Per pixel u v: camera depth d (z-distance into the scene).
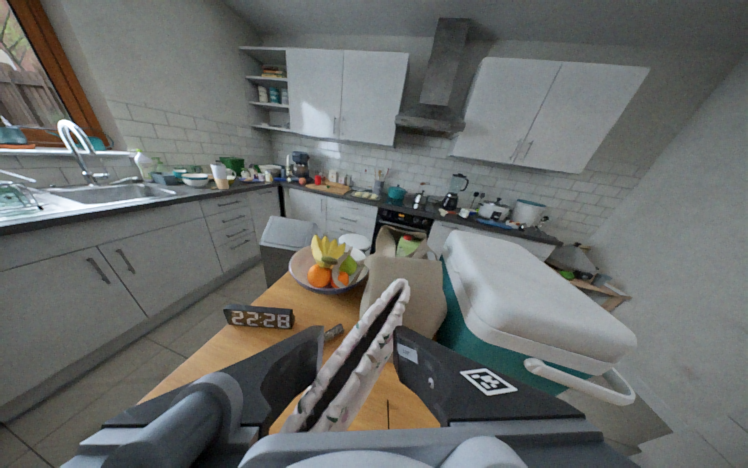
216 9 1.436
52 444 0.701
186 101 1.403
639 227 1.453
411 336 0.101
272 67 1.724
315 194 1.853
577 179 1.640
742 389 0.891
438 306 0.320
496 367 0.312
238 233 1.518
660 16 1.001
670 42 1.151
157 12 1.145
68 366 0.858
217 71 1.554
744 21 0.936
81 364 0.897
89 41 0.944
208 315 1.311
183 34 1.289
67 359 0.814
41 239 0.684
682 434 0.749
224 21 1.509
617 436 0.999
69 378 0.869
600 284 1.433
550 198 1.761
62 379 0.848
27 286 0.678
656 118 1.351
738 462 0.622
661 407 1.121
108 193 1.055
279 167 2.158
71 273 0.771
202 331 1.199
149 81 1.190
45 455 0.676
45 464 0.658
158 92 1.243
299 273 0.545
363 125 1.663
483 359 0.311
